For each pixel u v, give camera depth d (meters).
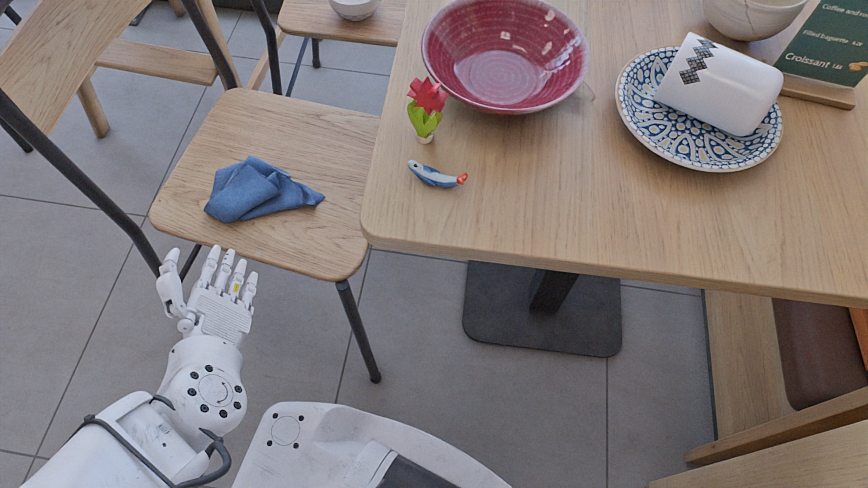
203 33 0.992
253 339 1.306
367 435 0.900
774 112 0.667
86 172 1.524
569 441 1.212
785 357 0.895
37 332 1.301
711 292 1.248
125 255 1.404
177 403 0.515
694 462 1.177
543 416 1.236
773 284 0.588
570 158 0.662
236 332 0.663
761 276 0.592
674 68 0.634
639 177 0.651
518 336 1.313
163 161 1.548
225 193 0.918
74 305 1.336
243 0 1.819
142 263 1.395
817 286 0.588
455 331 1.328
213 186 0.962
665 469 1.188
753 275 0.592
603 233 0.613
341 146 1.019
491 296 1.361
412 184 0.639
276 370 1.272
